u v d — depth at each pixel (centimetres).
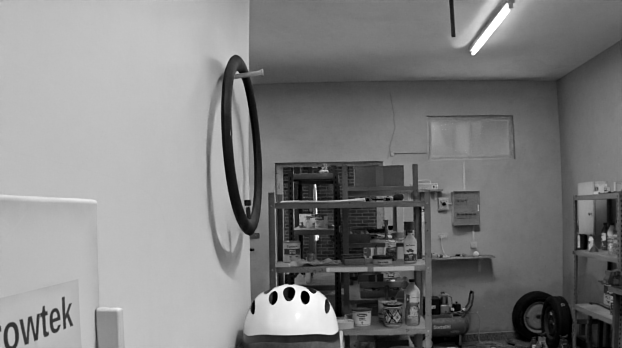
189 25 81.6
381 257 309.8
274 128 619.0
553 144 603.8
